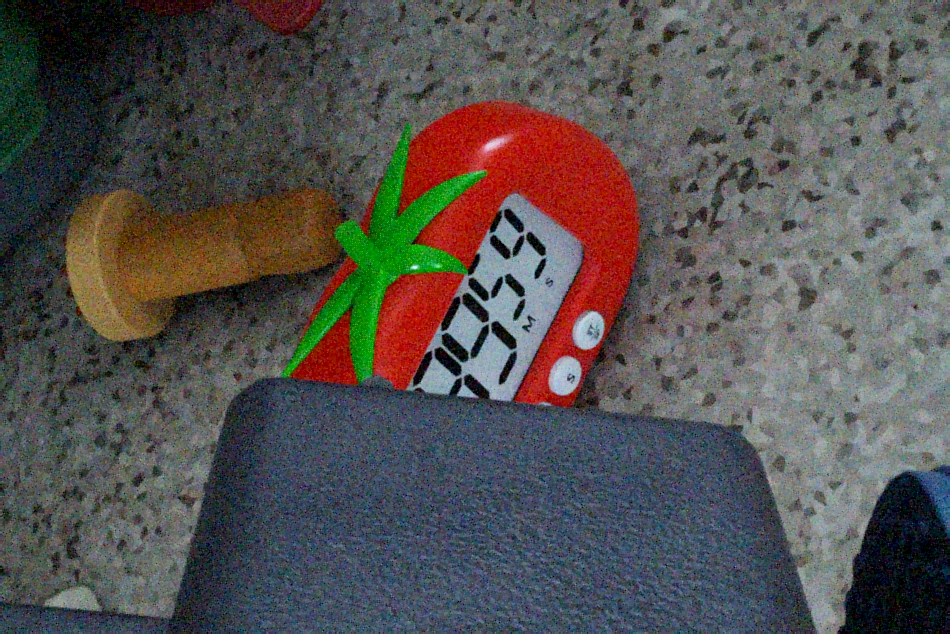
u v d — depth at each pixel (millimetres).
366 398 112
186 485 510
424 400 112
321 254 495
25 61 542
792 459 408
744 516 103
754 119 447
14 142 534
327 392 112
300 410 109
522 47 497
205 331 527
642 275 449
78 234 508
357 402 111
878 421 400
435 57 514
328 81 535
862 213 421
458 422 110
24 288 579
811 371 414
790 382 416
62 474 539
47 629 125
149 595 503
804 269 424
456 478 104
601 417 113
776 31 452
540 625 91
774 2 456
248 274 505
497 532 99
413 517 99
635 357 441
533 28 498
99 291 506
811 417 409
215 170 549
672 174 454
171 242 506
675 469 108
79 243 507
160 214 556
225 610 89
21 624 126
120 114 583
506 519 100
